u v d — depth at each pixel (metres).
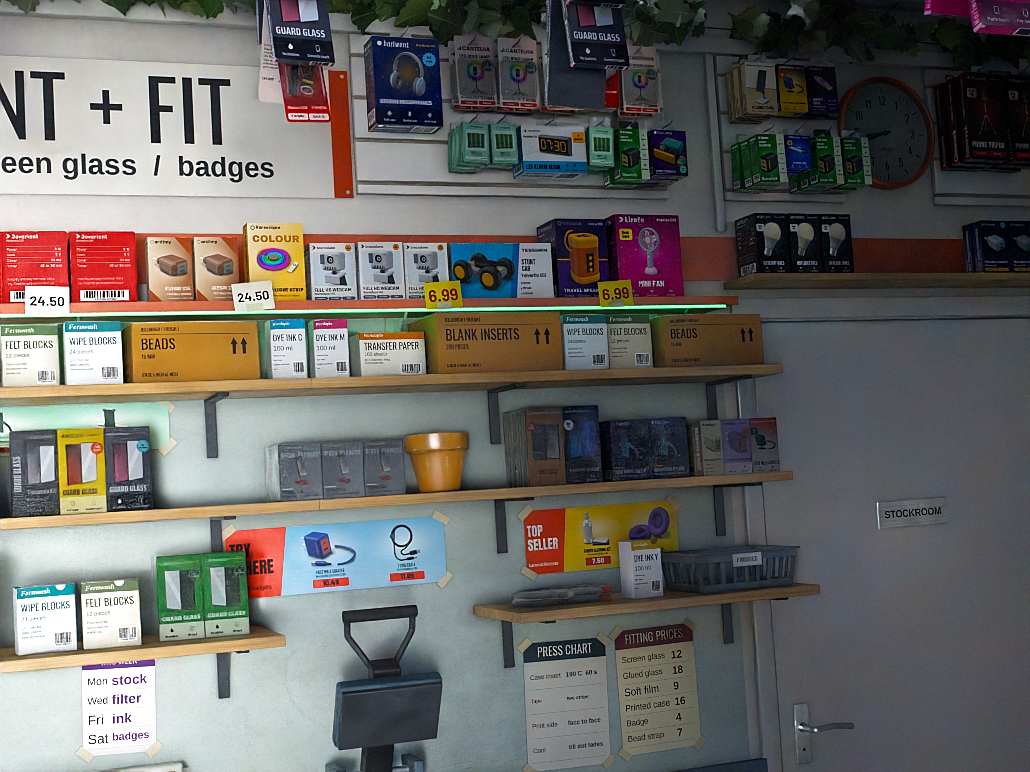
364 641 3.179
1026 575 3.845
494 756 3.263
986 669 3.772
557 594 3.099
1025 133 3.775
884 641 3.666
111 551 3.003
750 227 3.491
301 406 3.175
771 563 3.260
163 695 3.015
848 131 3.597
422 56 3.184
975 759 3.735
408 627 3.218
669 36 3.467
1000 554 3.820
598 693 3.366
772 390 3.612
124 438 2.839
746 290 3.608
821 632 3.601
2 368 2.820
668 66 3.584
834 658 3.608
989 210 3.905
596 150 3.318
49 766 2.921
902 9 3.846
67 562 2.969
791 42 3.670
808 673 3.578
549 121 3.297
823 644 3.600
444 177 3.325
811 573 3.606
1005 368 3.880
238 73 3.184
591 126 3.327
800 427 3.632
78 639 2.964
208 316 3.045
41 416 2.974
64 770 2.931
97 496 2.809
